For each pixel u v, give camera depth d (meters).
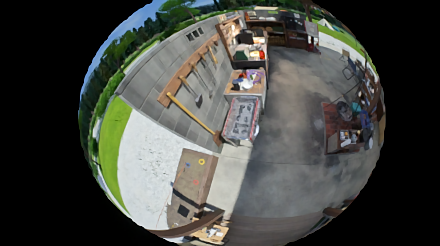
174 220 1.062
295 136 1.736
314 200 0.995
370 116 0.961
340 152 1.211
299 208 1.013
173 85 0.831
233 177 1.657
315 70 2.310
